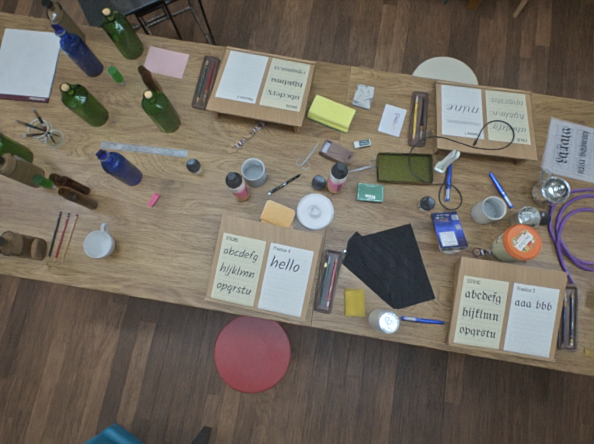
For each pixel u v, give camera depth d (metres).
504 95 1.370
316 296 1.257
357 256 1.293
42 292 2.024
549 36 2.295
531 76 2.247
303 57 2.273
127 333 1.985
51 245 1.296
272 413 1.913
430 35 2.297
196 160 1.307
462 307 1.215
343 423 1.905
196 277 1.282
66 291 2.025
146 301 2.014
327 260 1.286
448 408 1.917
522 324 1.211
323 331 1.985
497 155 1.275
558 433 1.896
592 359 1.233
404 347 1.970
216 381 1.942
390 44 2.287
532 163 1.353
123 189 1.338
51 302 2.015
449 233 1.233
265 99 1.330
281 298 1.235
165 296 1.271
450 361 1.957
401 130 1.377
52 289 2.027
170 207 1.326
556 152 1.360
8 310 2.008
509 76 2.248
